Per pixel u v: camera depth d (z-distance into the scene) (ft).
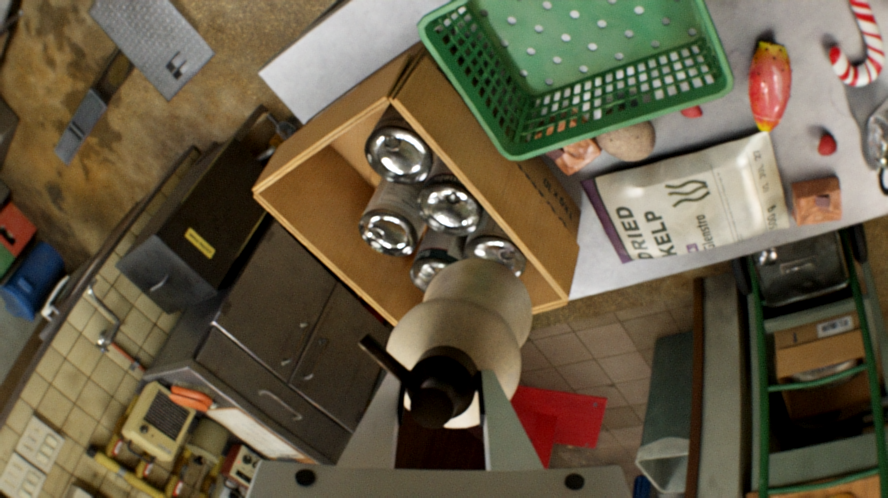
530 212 2.028
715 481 4.317
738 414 4.607
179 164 6.406
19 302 9.134
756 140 1.833
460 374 0.812
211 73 5.678
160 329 5.779
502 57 1.968
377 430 0.697
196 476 5.619
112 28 5.474
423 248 2.403
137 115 6.464
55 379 4.640
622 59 1.837
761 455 3.556
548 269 2.026
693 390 5.057
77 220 8.904
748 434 4.817
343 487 0.515
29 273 9.497
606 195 2.192
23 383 4.323
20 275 9.369
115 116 6.585
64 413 4.620
